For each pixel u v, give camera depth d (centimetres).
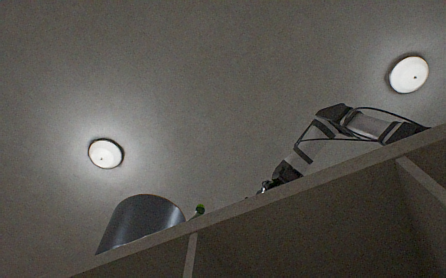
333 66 234.8
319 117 87.1
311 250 48.9
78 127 261.5
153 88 244.4
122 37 225.4
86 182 289.5
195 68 236.4
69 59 233.4
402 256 49.4
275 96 247.0
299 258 49.8
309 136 87.7
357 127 71.0
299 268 50.9
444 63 232.9
